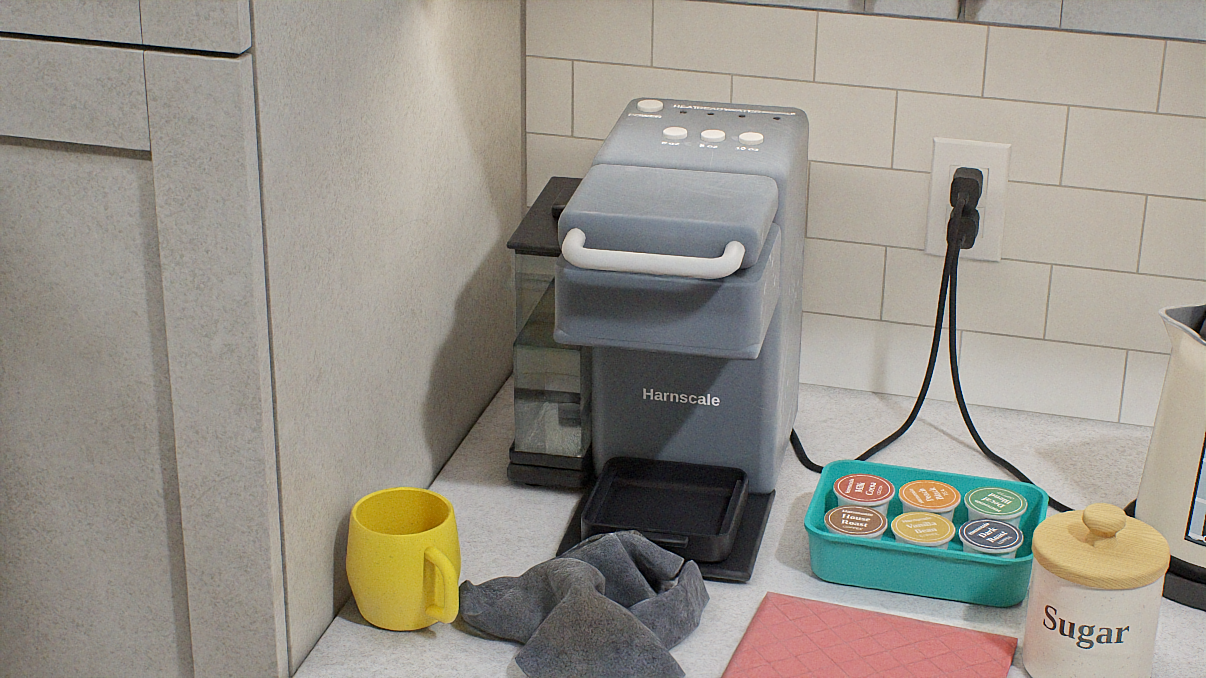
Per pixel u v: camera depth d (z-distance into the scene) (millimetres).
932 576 1716
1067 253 1962
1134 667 1591
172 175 1456
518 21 1995
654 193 1679
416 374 1830
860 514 1756
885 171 1977
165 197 1465
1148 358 1982
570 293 1664
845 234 2012
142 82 1434
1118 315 1973
